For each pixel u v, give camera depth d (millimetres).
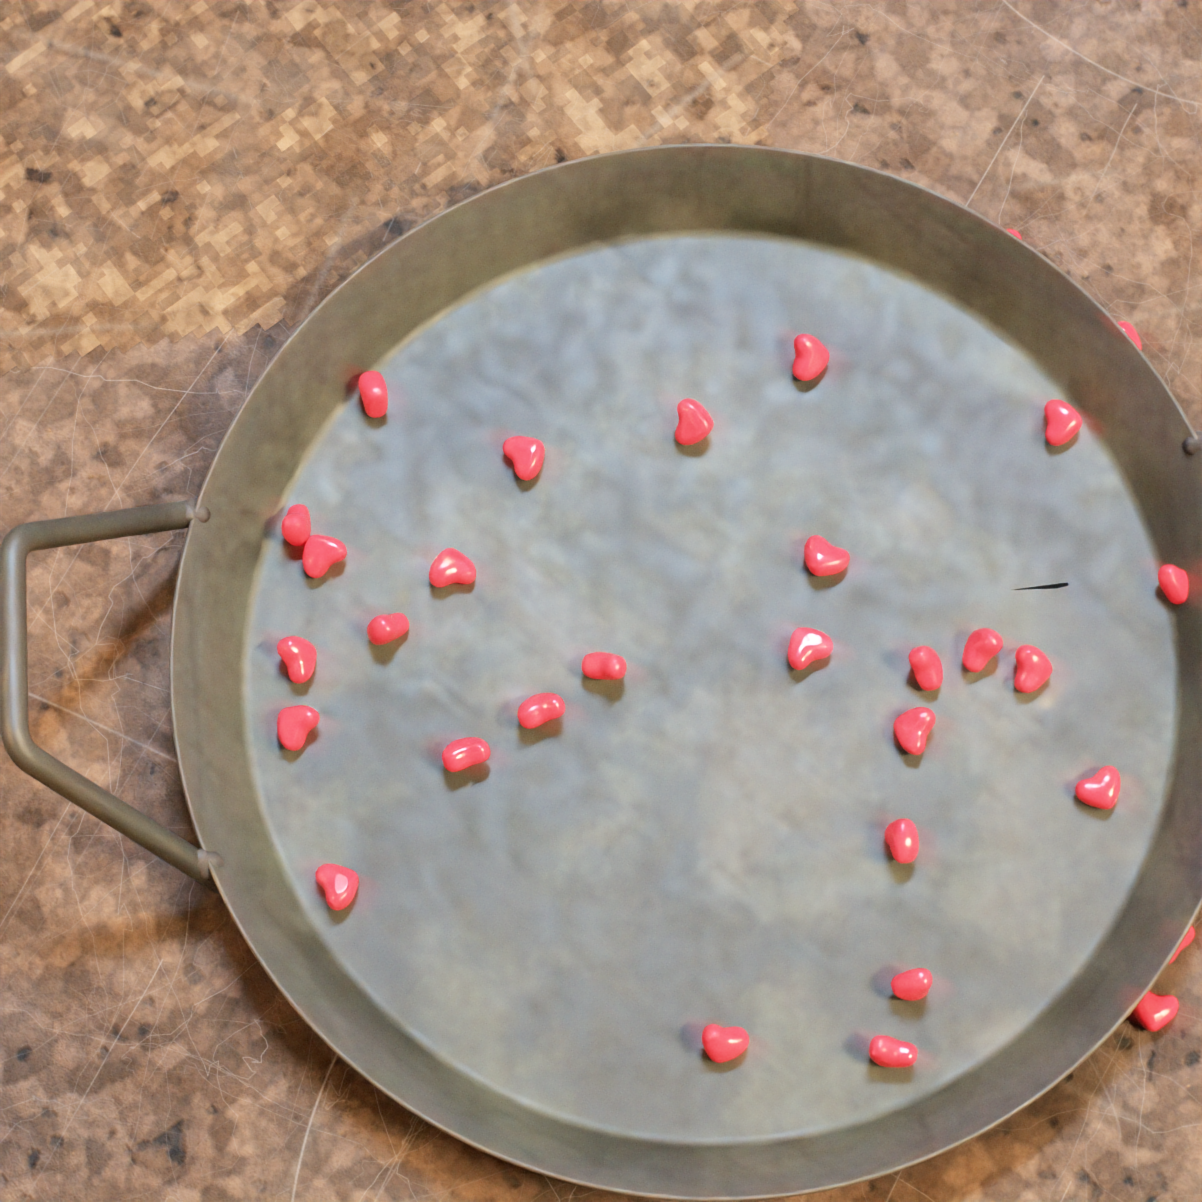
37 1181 1074
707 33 1204
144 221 1182
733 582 1136
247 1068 1086
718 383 1158
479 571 1138
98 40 1205
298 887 1103
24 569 1037
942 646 1128
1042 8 1207
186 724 1093
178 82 1199
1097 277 1173
